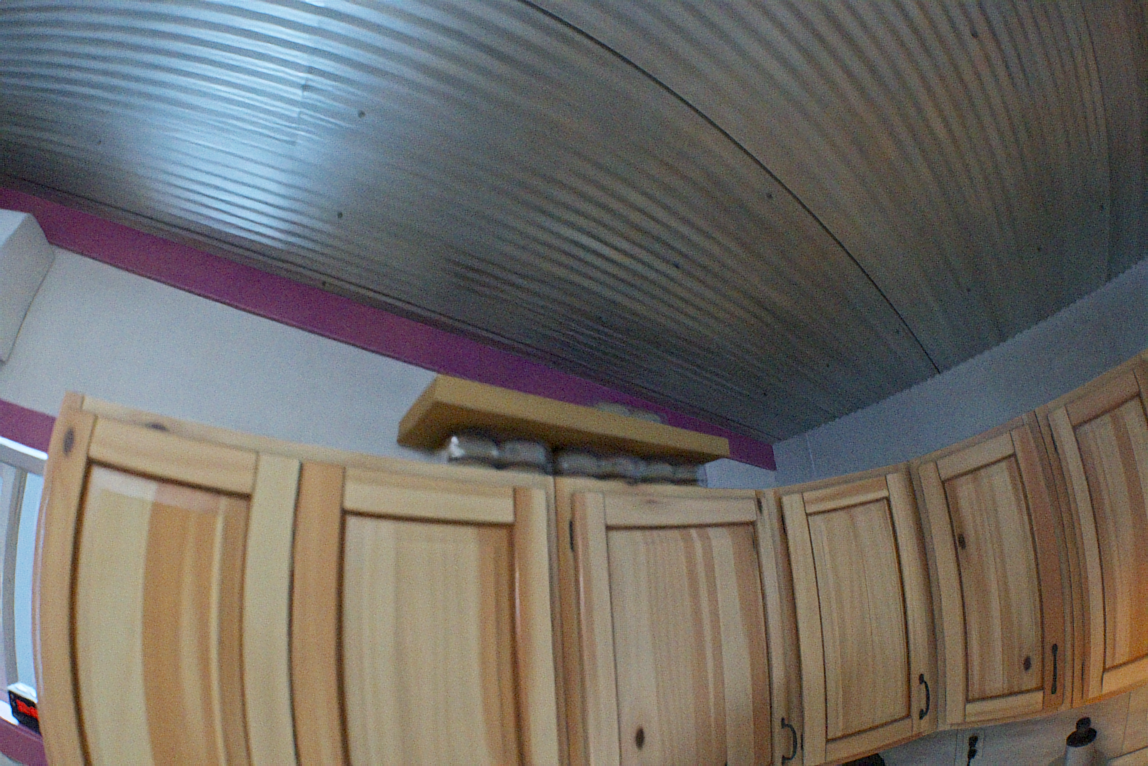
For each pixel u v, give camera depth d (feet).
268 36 1.203
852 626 2.546
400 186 2.101
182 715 0.822
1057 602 1.475
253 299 2.497
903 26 1.041
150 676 0.815
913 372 3.566
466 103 1.685
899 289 2.539
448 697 1.433
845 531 2.868
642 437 2.733
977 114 1.265
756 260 2.501
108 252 1.852
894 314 2.818
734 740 2.038
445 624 1.571
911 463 2.949
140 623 0.881
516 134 1.829
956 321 2.745
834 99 1.467
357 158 1.899
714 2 1.189
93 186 1.588
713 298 2.846
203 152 1.665
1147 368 1.111
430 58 1.450
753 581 2.673
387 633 1.430
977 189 1.663
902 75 1.263
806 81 1.439
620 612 2.055
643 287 2.792
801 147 1.739
